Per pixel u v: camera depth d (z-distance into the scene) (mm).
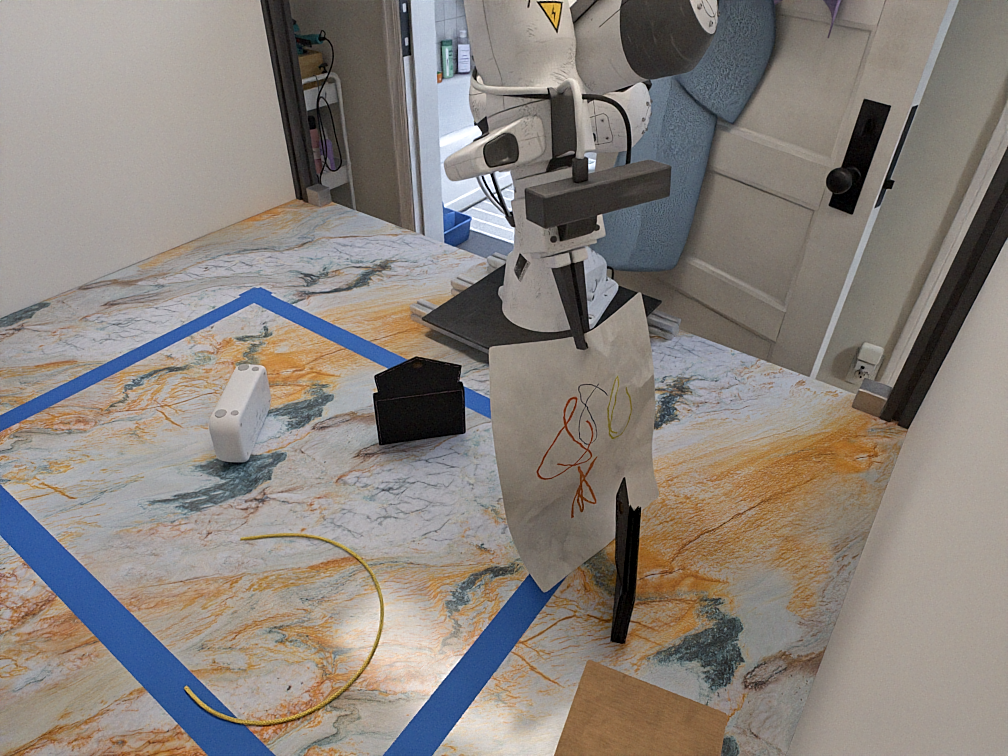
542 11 534
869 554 699
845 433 964
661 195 560
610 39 571
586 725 633
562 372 661
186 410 975
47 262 1180
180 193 1331
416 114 2418
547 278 1043
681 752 616
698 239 1777
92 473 874
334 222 1471
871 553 683
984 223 793
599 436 719
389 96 2376
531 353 675
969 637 226
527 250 617
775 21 1353
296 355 1085
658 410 996
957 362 701
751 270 1678
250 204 1471
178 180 1318
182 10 1206
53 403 981
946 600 281
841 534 820
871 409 992
